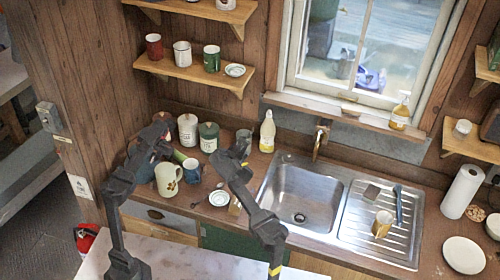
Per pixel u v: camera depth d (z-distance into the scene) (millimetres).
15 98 3214
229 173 1304
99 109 1790
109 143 1947
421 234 1792
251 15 1664
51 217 2982
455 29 1430
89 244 2070
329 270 1845
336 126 1923
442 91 1601
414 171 1933
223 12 1540
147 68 1824
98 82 1725
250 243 1904
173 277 1688
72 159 1778
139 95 2081
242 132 2020
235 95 1908
